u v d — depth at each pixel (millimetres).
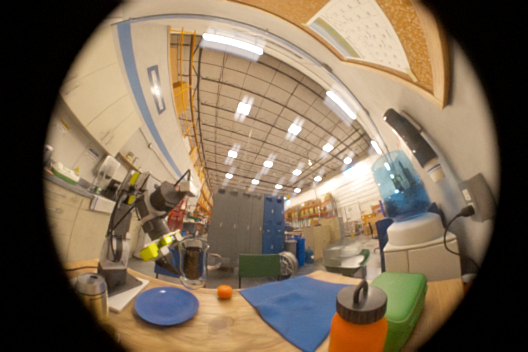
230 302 201
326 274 409
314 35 227
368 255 530
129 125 665
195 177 5116
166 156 2180
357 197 10385
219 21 349
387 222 448
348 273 431
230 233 1851
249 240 1941
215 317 118
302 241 2322
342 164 13582
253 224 2154
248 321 128
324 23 119
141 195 132
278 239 2210
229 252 1650
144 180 149
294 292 269
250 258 749
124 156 739
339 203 12639
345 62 297
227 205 2105
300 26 200
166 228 156
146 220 123
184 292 165
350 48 172
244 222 2091
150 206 129
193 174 4726
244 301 219
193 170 4619
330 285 287
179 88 1957
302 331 89
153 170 1720
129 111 578
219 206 2015
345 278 312
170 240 145
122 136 598
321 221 3514
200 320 90
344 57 265
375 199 8234
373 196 8502
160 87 1071
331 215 3620
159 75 879
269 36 556
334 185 14220
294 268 1417
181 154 3055
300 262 2028
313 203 16144
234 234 1876
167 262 105
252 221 2178
